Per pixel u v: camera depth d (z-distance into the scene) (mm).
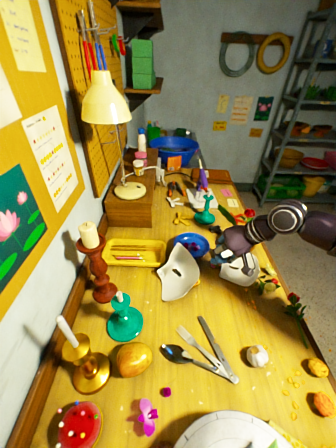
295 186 2767
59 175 498
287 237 2244
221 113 2346
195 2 1794
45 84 433
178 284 684
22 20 360
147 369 510
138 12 1146
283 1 1795
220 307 645
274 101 2275
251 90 2208
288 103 2289
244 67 2083
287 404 468
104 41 783
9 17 331
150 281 710
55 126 475
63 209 523
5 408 356
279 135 2258
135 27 1184
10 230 344
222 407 460
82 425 391
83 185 647
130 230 913
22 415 385
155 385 486
